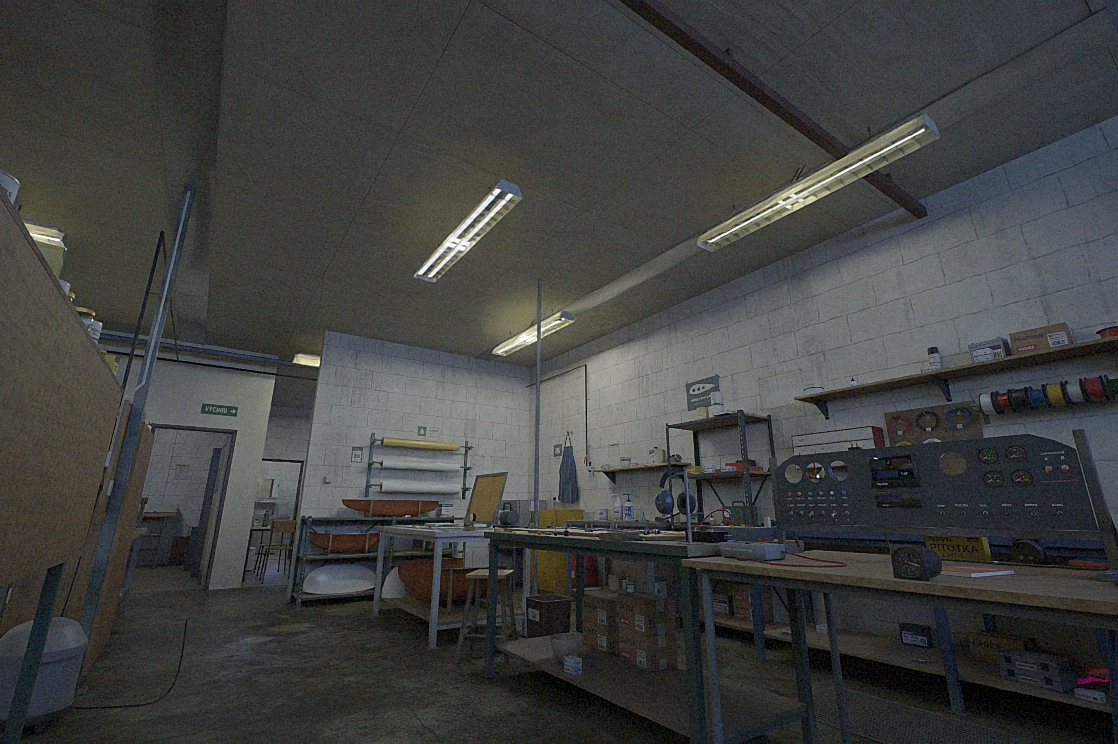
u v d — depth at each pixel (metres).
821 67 2.630
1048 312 3.055
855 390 3.747
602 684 2.433
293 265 4.782
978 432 3.217
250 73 2.692
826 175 3.101
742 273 4.909
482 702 2.668
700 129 3.070
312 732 2.296
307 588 5.465
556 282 5.117
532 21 2.399
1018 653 2.551
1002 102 2.857
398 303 5.627
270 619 4.698
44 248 1.270
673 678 2.526
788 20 2.379
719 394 4.652
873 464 1.889
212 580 6.508
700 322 5.318
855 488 1.936
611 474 6.005
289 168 3.414
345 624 4.503
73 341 1.441
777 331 4.551
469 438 7.253
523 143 3.170
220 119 3.002
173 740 2.210
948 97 2.808
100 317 6.082
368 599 5.796
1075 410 2.891
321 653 3.578
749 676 3.113
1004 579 1.313
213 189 3.645
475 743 2.194
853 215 3.946
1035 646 2.762
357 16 2.368
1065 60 2.581
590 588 5.464
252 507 6.929
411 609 4.289
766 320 4.664
